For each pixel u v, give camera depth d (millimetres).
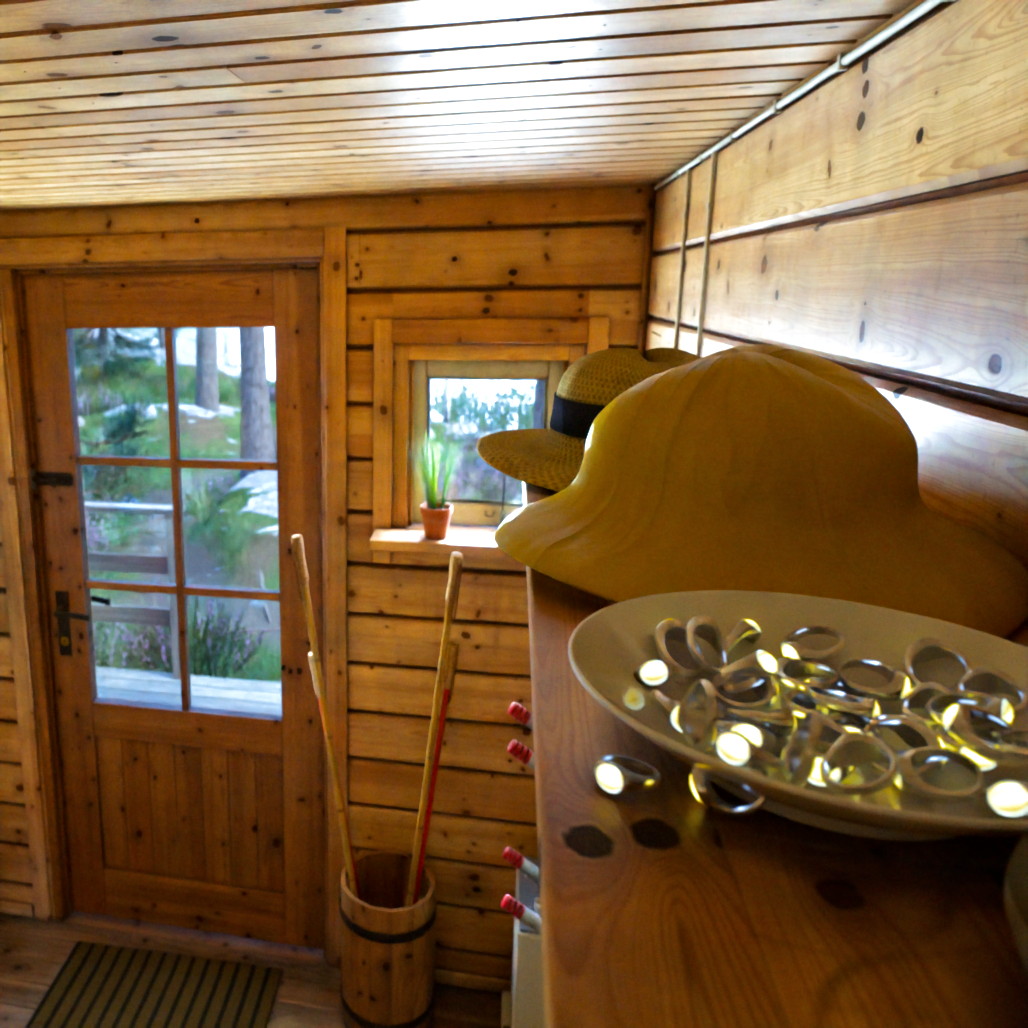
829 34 852
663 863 307
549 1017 248
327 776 2704
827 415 511
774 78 1036
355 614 2583
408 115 1241
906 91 767
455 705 2559
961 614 479
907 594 484
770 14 785
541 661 472
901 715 359
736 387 531
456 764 2597
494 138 1434
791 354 595
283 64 935
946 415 676
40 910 3062
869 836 317
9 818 3024
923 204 739
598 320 2233
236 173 1818
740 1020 241
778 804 330
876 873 300
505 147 1542
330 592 2560
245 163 1676
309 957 2883
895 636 424
